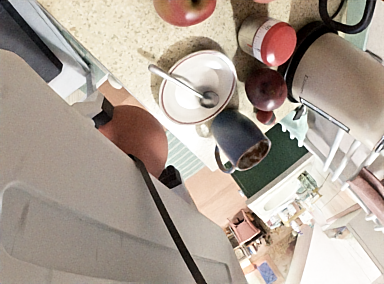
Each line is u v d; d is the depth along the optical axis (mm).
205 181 2497
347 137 626
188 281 76
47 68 652
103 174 61
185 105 298
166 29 207
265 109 301
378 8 237
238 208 4162
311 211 1719
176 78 255
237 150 302
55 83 793
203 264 99
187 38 227
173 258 76
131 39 198
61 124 52
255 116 411
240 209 4307
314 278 1713
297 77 312
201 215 134
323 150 884
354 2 264
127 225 59
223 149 330
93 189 53
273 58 227
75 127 57
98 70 993
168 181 159
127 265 51
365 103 223
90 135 63
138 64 224
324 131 768
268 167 1041
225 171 358
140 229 64
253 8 229
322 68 267
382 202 436
